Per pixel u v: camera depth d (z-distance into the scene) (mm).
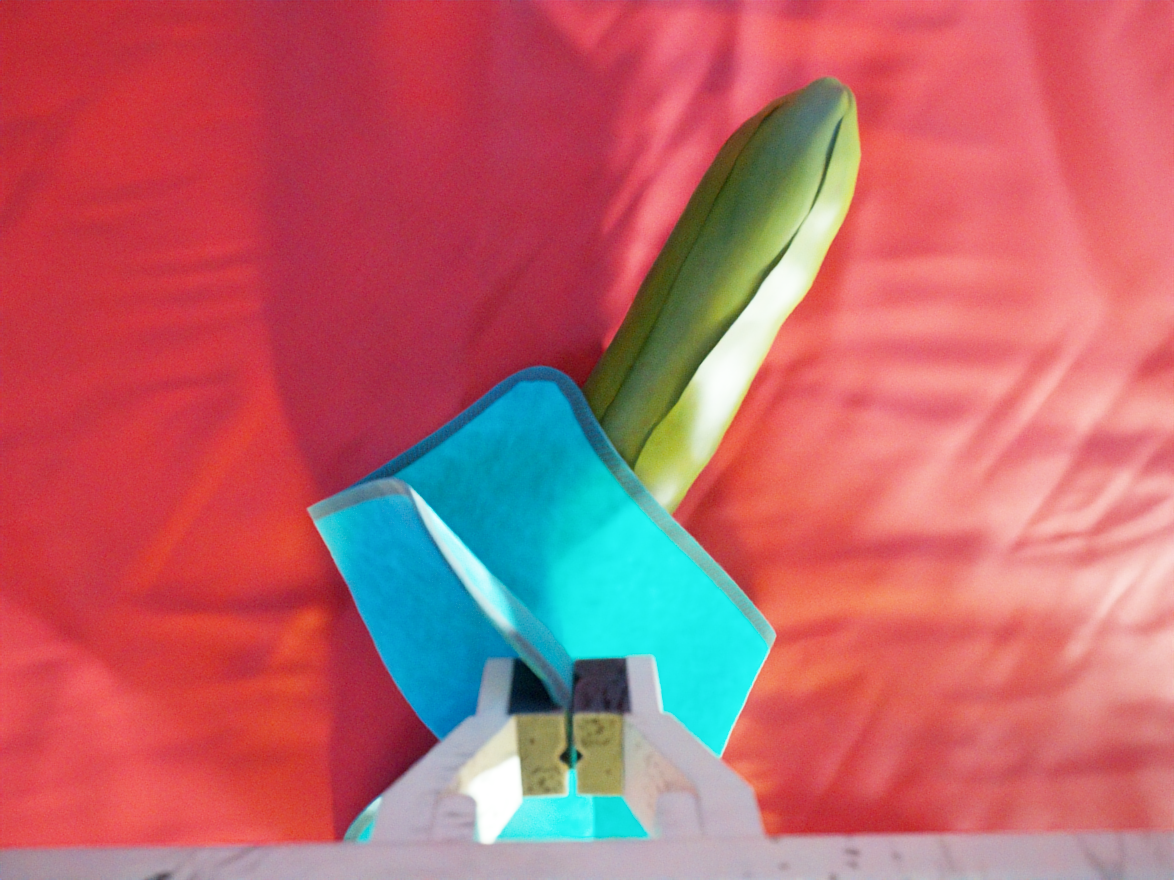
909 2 198
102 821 206
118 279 192
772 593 213
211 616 203
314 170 192
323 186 193
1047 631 220
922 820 224
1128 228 209
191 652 203
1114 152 206
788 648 215
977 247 206
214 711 205
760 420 207
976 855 87
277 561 202
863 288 205
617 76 195
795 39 197
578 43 194
